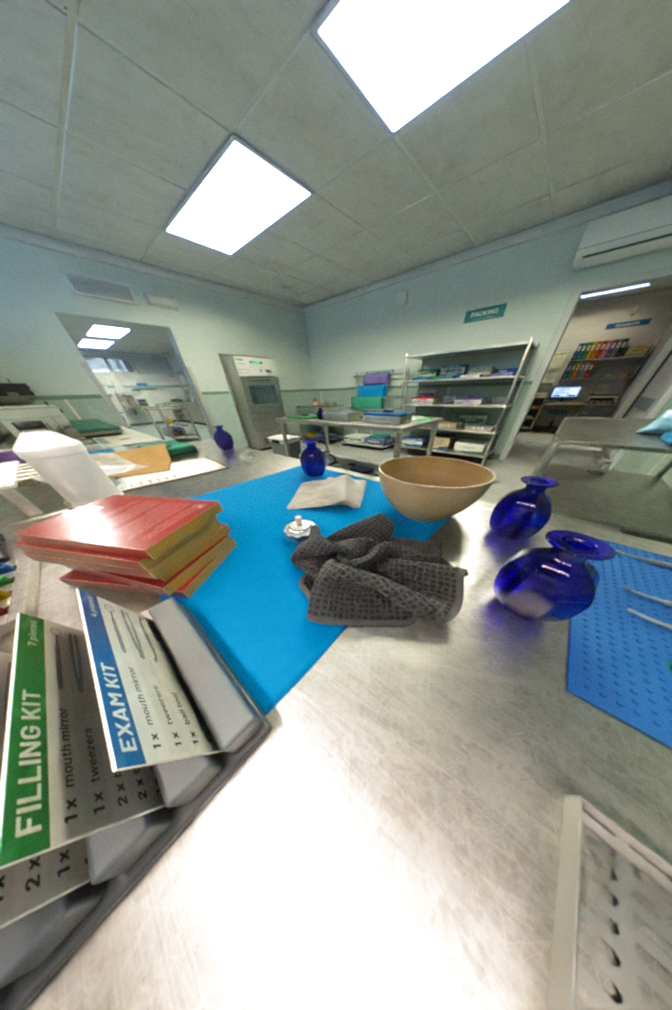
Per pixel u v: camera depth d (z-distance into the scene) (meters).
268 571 0.312
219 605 0.265
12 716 0.105
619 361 4.050
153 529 0.250
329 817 0.131
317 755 0.154
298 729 0.166
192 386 3.181
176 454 0.927
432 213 1.828
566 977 0.089
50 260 2.015
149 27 0.862
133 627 0.188
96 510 0.295
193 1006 0.092
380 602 0.257
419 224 1.946
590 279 1.994
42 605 0.272
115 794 0.110
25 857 0.076
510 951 0.099
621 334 3.893
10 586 0.280
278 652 0.215
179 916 0.108
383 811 0.133
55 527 0.261
